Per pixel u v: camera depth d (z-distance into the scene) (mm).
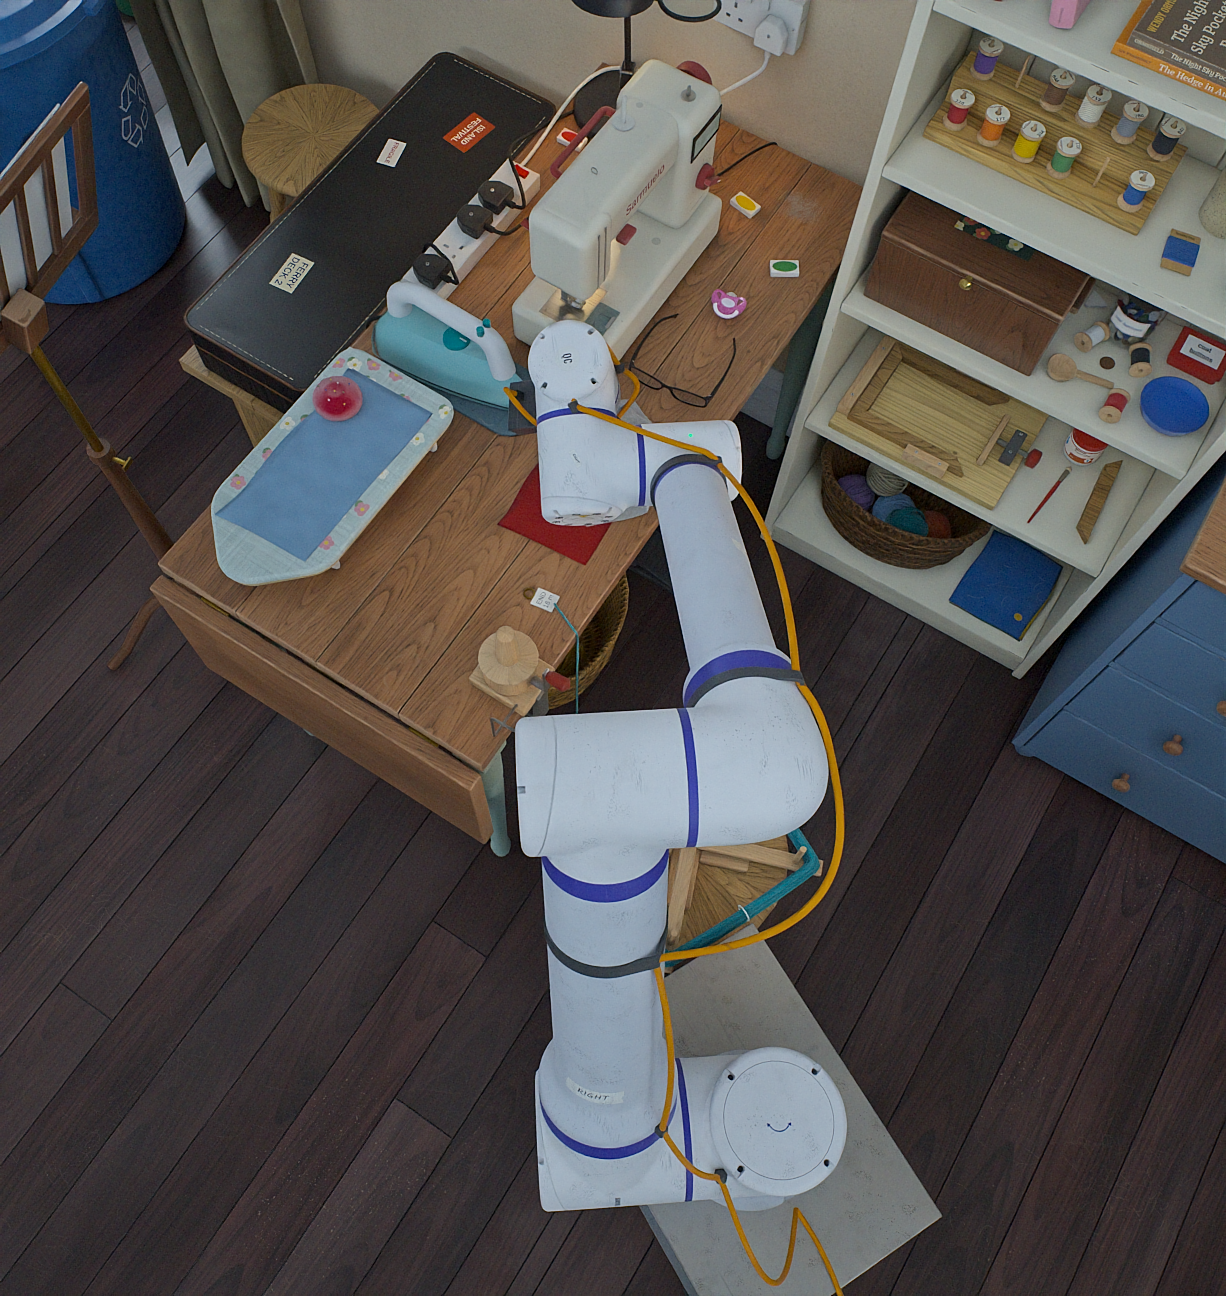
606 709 2471
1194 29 1358
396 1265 2064
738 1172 1355
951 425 2192
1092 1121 2173
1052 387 1858
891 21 1807
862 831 2378
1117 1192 2127
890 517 2435
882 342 2233
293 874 2327
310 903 2305
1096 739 2193
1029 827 2388
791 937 2294
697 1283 1558
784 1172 1349
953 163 1663
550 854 1014
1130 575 2158
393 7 2388
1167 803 2233
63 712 2451
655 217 1898
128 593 2559
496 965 2264
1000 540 2536
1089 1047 2224
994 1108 2180
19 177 1473
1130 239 1615
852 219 2023
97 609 2543
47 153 1512
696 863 1902
